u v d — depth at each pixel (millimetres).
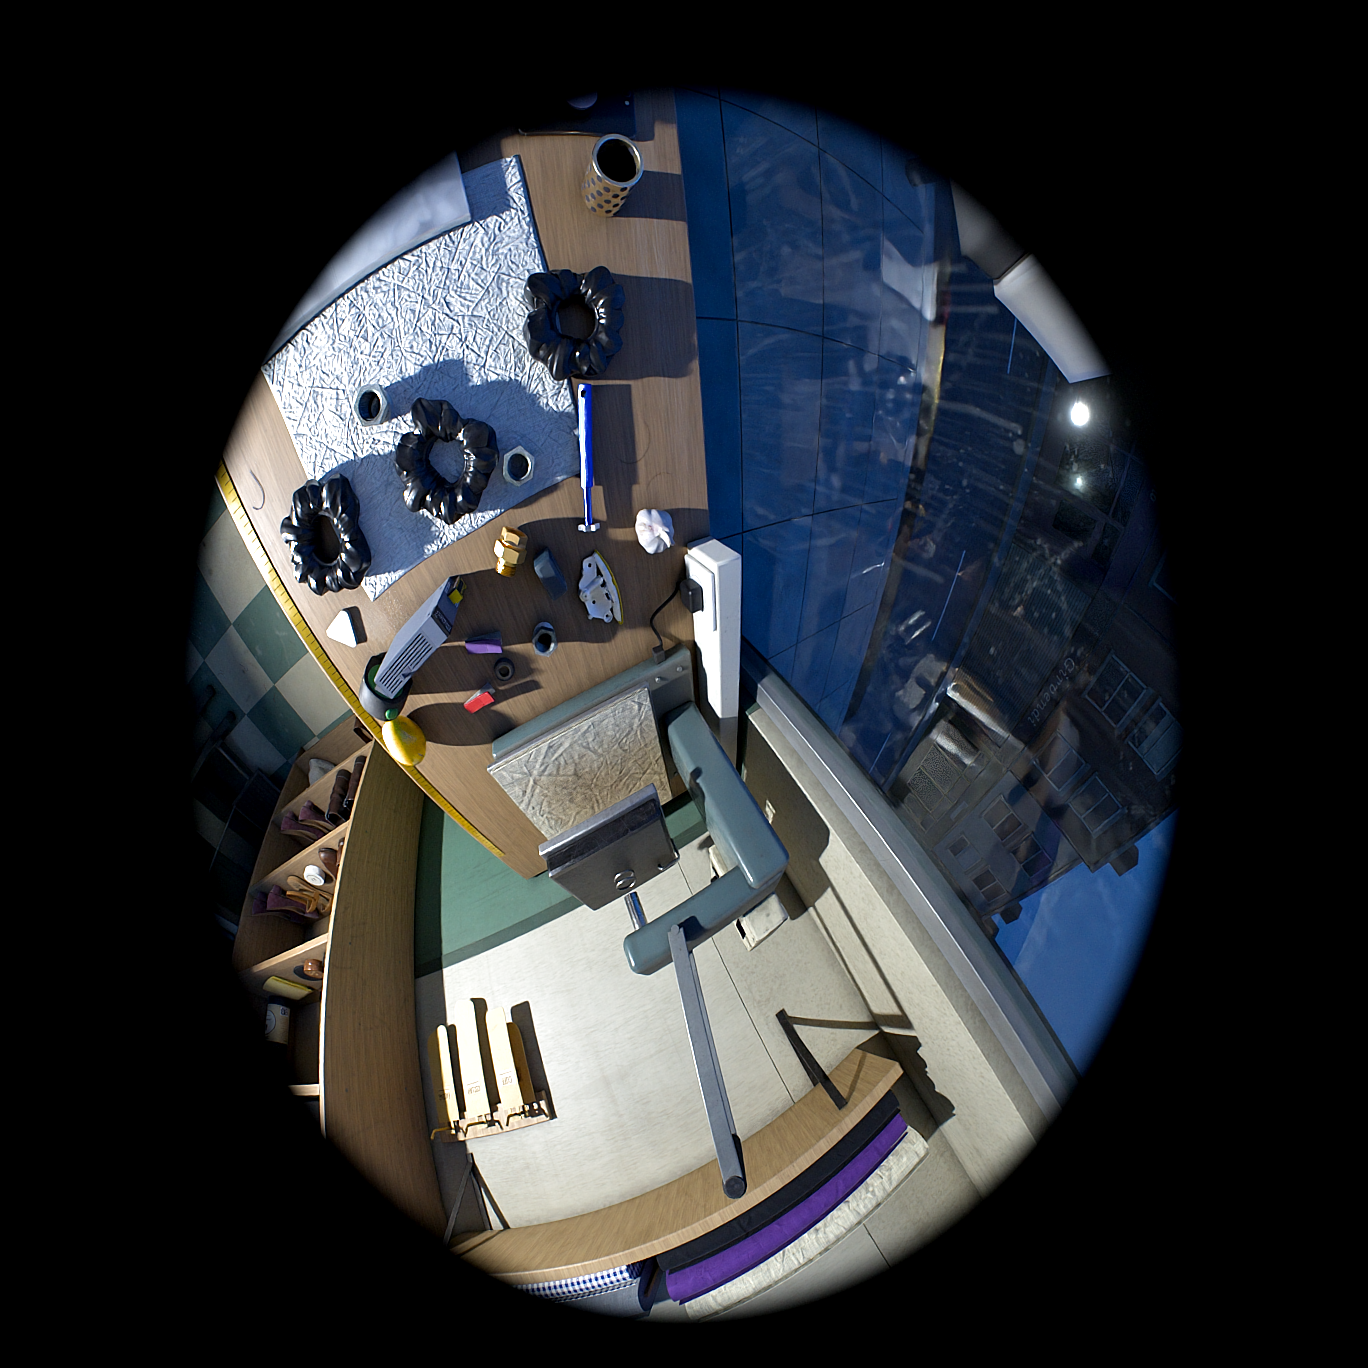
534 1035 500
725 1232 176
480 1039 477
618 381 284
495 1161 298
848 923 472
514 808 571
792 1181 217
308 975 329
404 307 125
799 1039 434
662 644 528
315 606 209
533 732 461
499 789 525
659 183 148
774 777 599
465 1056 423
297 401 100
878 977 409
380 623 276
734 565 409
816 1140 247
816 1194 198
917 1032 318
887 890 371
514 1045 461
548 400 261
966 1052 213
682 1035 505
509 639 396
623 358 270
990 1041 192
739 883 386
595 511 365
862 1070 335
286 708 684
